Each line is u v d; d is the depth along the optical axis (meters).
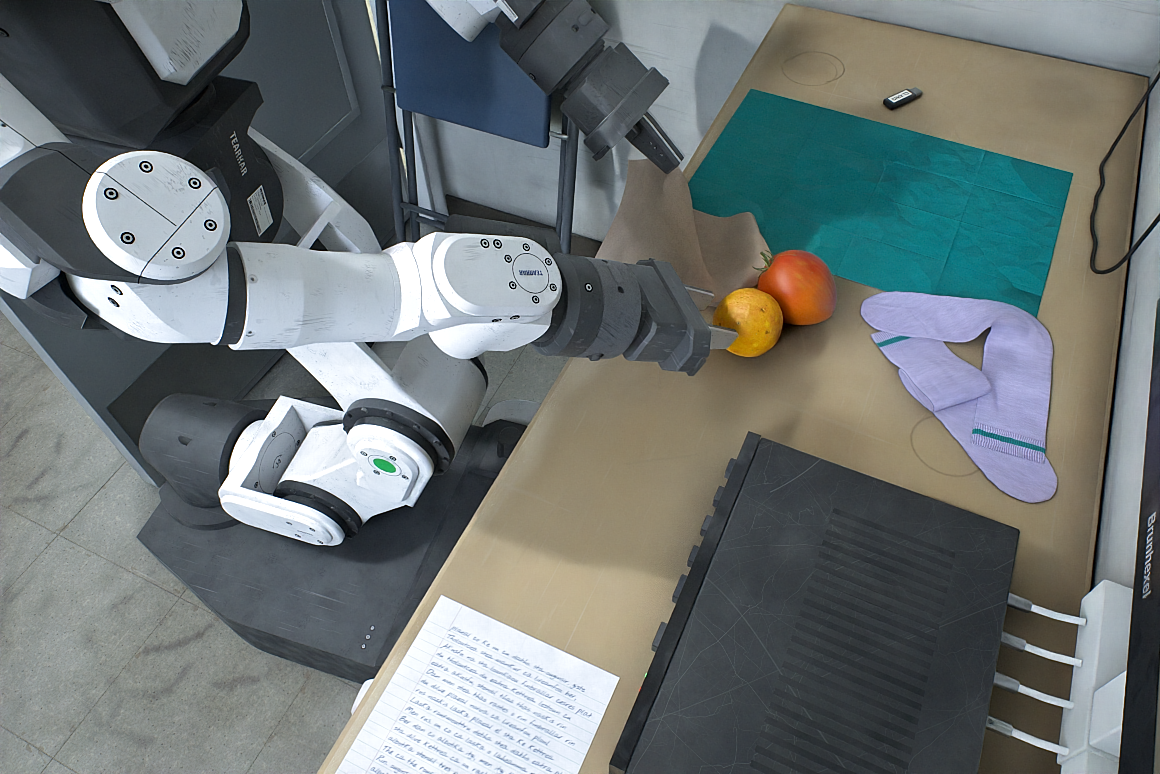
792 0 1.315
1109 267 0.944
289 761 1.347
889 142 1.087
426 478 1.026
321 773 0.644
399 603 1.326
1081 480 0.781
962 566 0.677
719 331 0.799
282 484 1.268
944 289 0.929
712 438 0.820
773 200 1.025
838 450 0.808
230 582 1.355
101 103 0.661
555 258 0.706
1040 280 0.934
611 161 1.722
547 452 0.815
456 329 0.684
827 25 1.261
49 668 1.449
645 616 0.713
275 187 0.887
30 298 0.521
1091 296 0.919
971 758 0.590
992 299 0.918
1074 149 1.071
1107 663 0.610
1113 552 0.710
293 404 1.360
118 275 0.475
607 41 1.517
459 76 1.562
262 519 1.293
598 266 0.712
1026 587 0.720
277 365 1.844
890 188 1.033
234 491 1.266
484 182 1.937
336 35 1.643
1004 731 0.618
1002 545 0.688
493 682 0.682
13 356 1.880
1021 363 0.862
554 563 0.744
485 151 1.861
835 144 1.088
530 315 0.638
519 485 0.793
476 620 0.714
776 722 0.608
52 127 0.497
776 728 0.606
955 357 0.865
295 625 1.308
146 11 0.633
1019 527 0.754
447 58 1.551
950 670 0.628
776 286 0.861
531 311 0.636
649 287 0.766
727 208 1.019
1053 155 1.065
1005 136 1.090
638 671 0.685
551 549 0.753
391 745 0.655
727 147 1.090
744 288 0.856
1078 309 0.908
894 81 1.170
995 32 1.221
